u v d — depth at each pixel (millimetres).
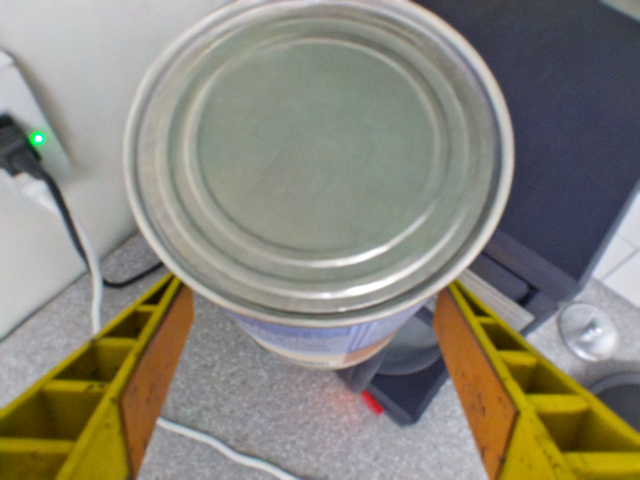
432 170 94
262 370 501
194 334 516
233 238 90
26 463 67
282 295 87
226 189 93
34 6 343
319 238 90
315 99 99
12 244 459
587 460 70
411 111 98
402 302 83
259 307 87
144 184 95
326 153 95
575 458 71
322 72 101
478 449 96
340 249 89
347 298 86
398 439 476
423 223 91
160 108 99
